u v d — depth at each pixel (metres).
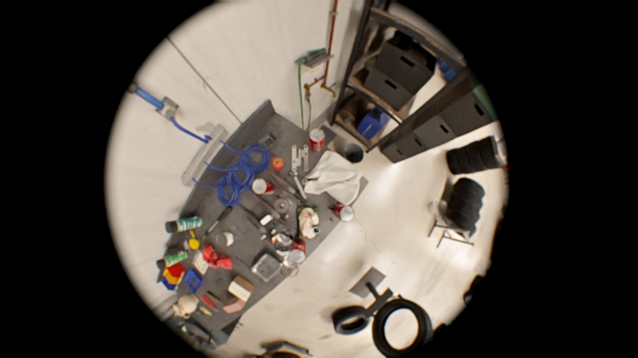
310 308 1.207
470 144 0.922
